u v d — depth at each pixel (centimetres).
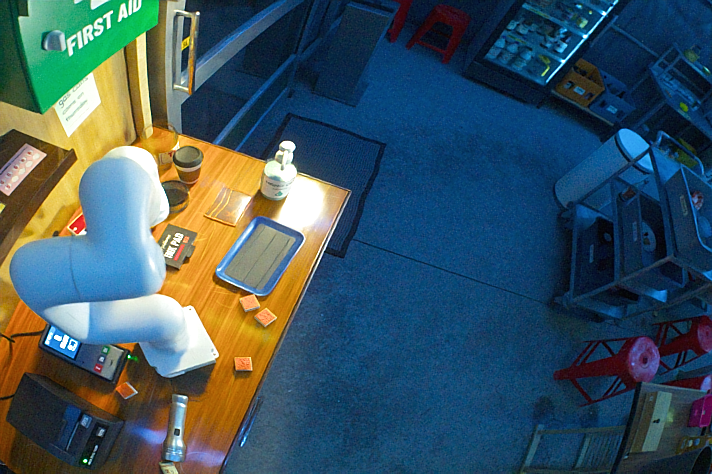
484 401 171.3
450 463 151.1
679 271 157.0
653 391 111.3
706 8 175.9
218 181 95.8
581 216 218.9
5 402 54.5
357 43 203.2
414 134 246.4
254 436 141.8
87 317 46.5
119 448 59.0
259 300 83.9
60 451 44.7
